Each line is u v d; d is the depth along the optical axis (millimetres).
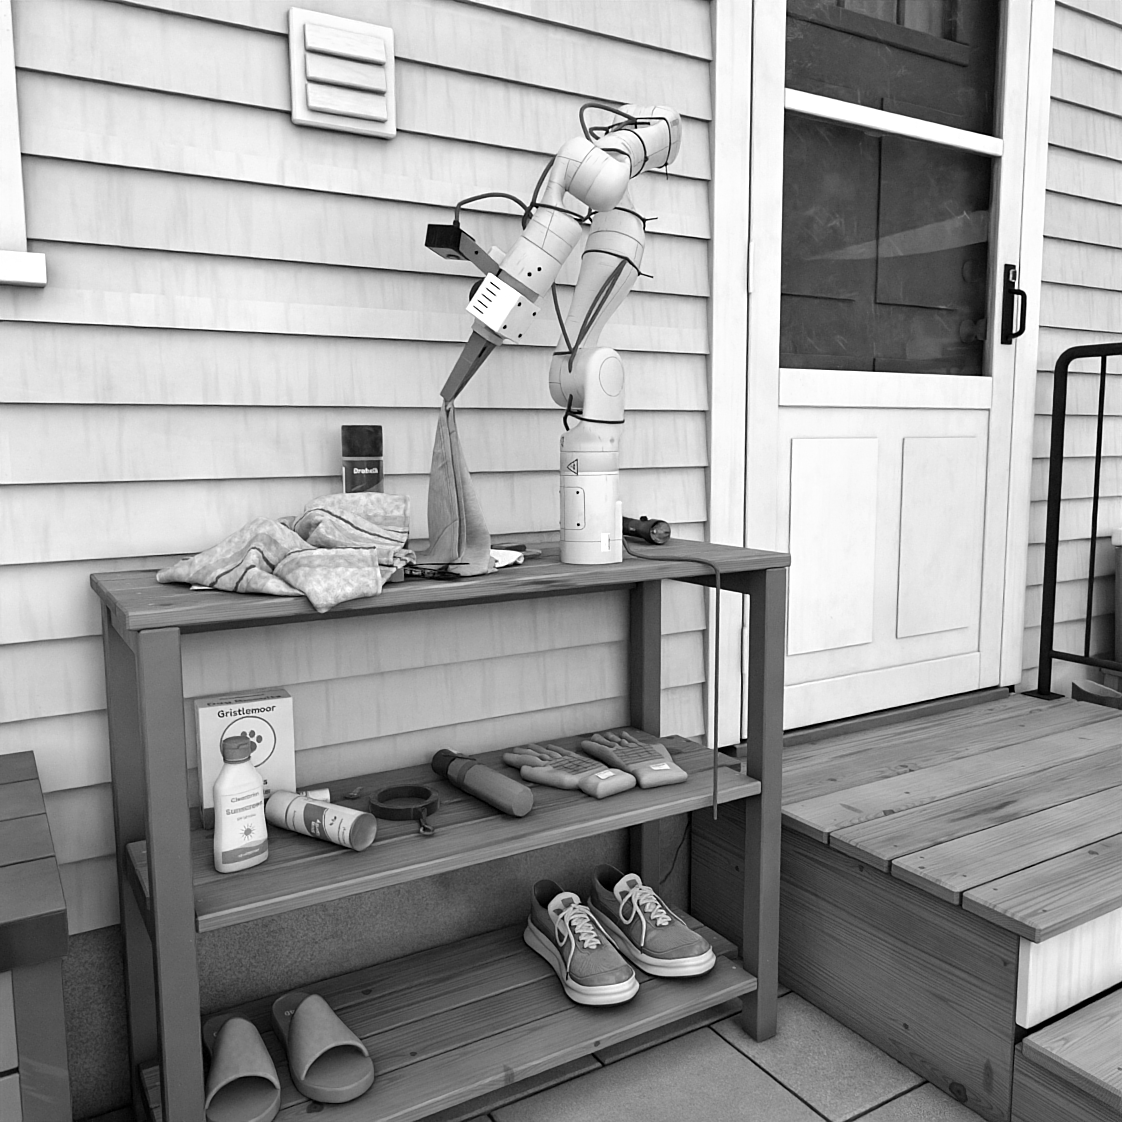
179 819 1159
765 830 1656
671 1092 1573
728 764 1733
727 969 1712
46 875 985
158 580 1332
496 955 1763
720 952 1769
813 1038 1711
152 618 1124
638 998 1625
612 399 1490
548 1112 1528
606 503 1502
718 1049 1683
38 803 1181
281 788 1496
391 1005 1609
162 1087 1202
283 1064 1463
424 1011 1592
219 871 1306
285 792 1459
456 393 1404
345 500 1426
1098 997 1831
